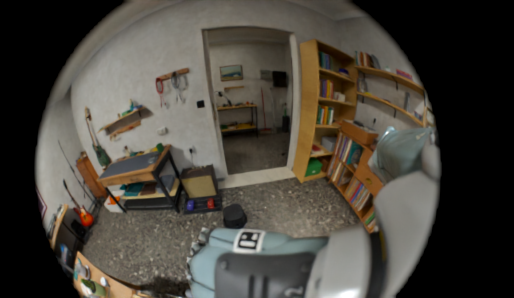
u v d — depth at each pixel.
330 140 1.459
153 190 1.526
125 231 1.144
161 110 1.190
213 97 1.249
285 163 2.140
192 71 1.001
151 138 1.363
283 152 2.454
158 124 1.280
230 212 1.233
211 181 1.501
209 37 1.758
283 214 1.333
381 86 0.498
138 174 1.037
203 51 0.872
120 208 1.394
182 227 1.285
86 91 0.577
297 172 1.781
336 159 1.360
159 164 1.193
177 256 0.985
